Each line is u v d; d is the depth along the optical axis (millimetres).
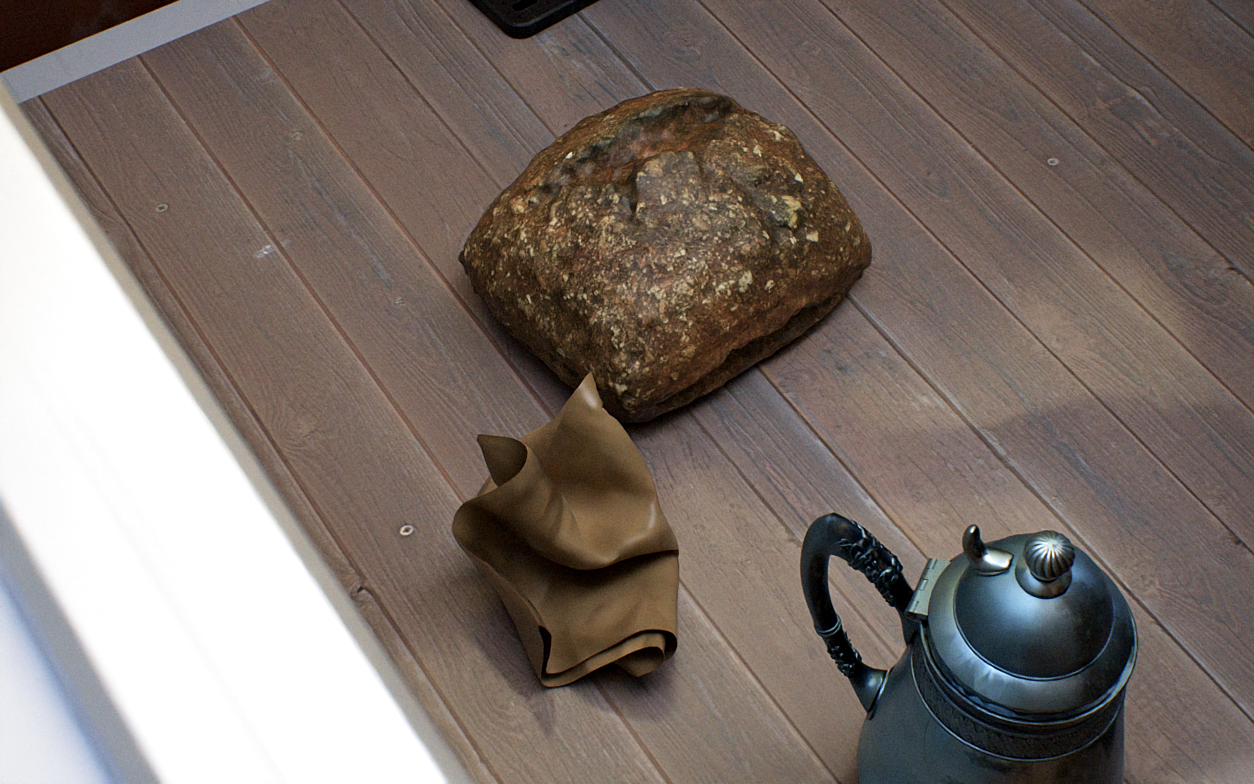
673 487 931
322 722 110
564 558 859
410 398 964
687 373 925
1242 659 874
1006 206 1036
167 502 119
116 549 117
